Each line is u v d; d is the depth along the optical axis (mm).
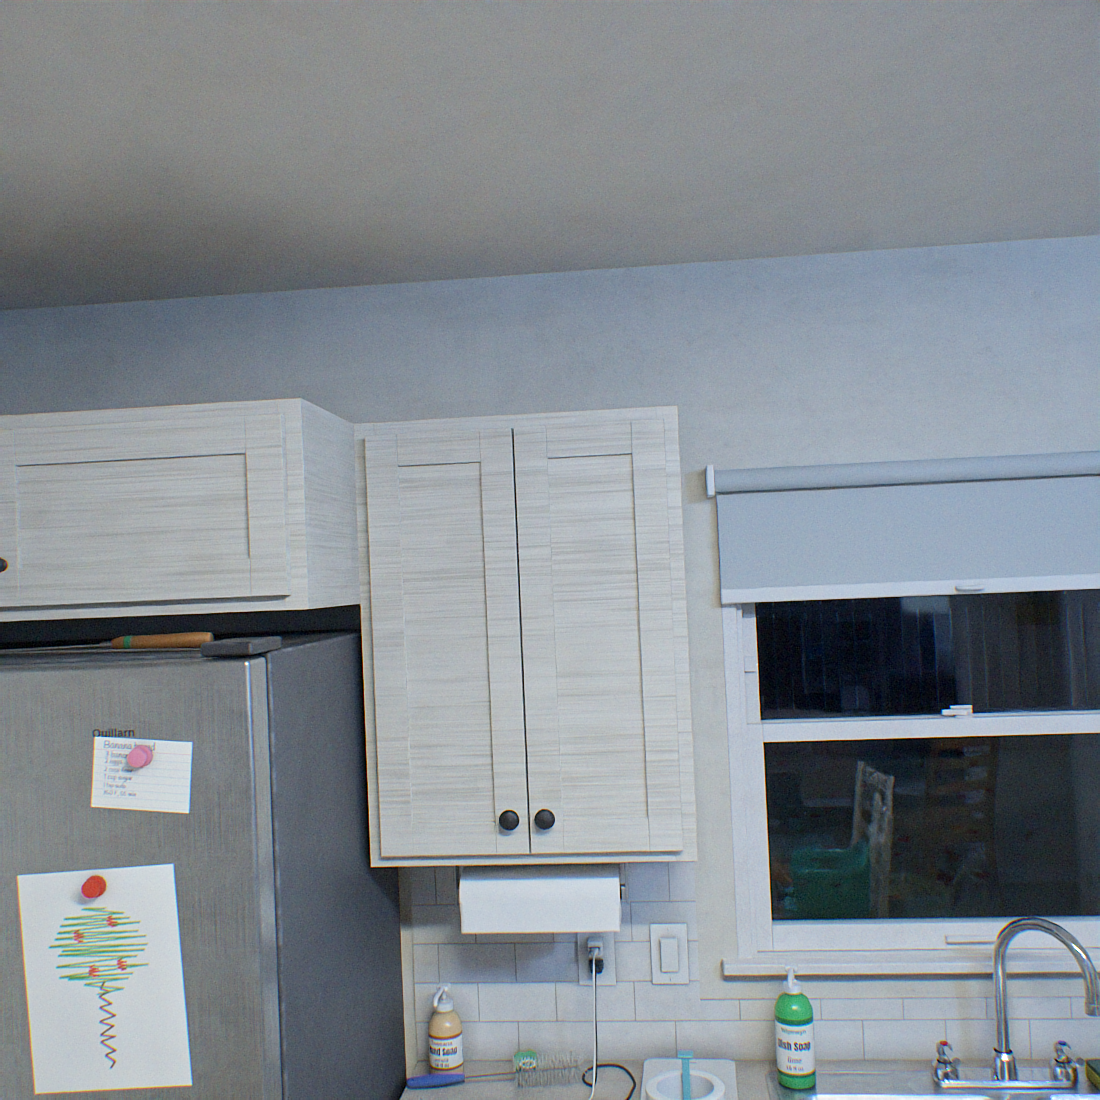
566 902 1957
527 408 2228
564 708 1895
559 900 1958
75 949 1456
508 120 1480
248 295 2287
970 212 1958
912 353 2158
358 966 1876
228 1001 1436
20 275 2092
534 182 1717
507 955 2206
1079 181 1820
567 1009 2193
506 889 1972
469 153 1589
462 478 1918
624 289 2213
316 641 1745
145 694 1453
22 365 2331
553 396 2223
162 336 2303
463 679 1913
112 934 1451
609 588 1891
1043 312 2136
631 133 1542
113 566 1665
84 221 1806
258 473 1646
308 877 1636
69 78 1307
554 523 1902
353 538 1919
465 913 1973
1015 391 2138
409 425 1942
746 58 1330
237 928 1436
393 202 1779
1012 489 2116
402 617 1916
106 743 1456
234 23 1197
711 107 1467
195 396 2294
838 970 2113
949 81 1418
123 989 1448
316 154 1568
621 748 1885
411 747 1919
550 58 1309
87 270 2078
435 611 1919
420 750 1918
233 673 1442
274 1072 1463
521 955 2203
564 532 1900
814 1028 2147
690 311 2200
